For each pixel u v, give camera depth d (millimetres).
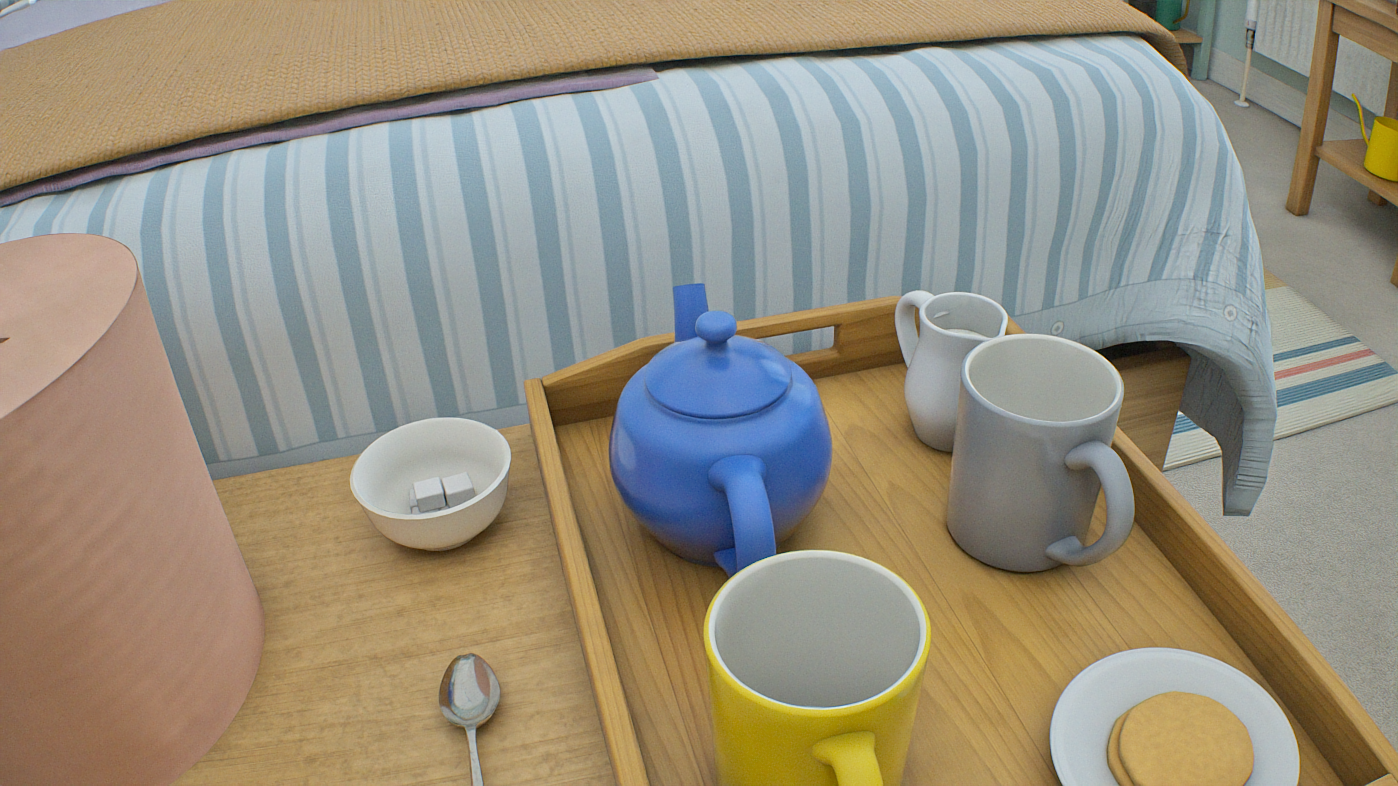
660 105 647
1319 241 1810
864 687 413
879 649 395
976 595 492
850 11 765
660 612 494
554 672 476
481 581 529
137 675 390
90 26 980
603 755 435
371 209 592
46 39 973
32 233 561
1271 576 1091
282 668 479
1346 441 1288
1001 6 787
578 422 628
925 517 541
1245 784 372
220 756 432
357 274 596
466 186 604
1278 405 1362
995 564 501
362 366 626
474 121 636
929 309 572
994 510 484
